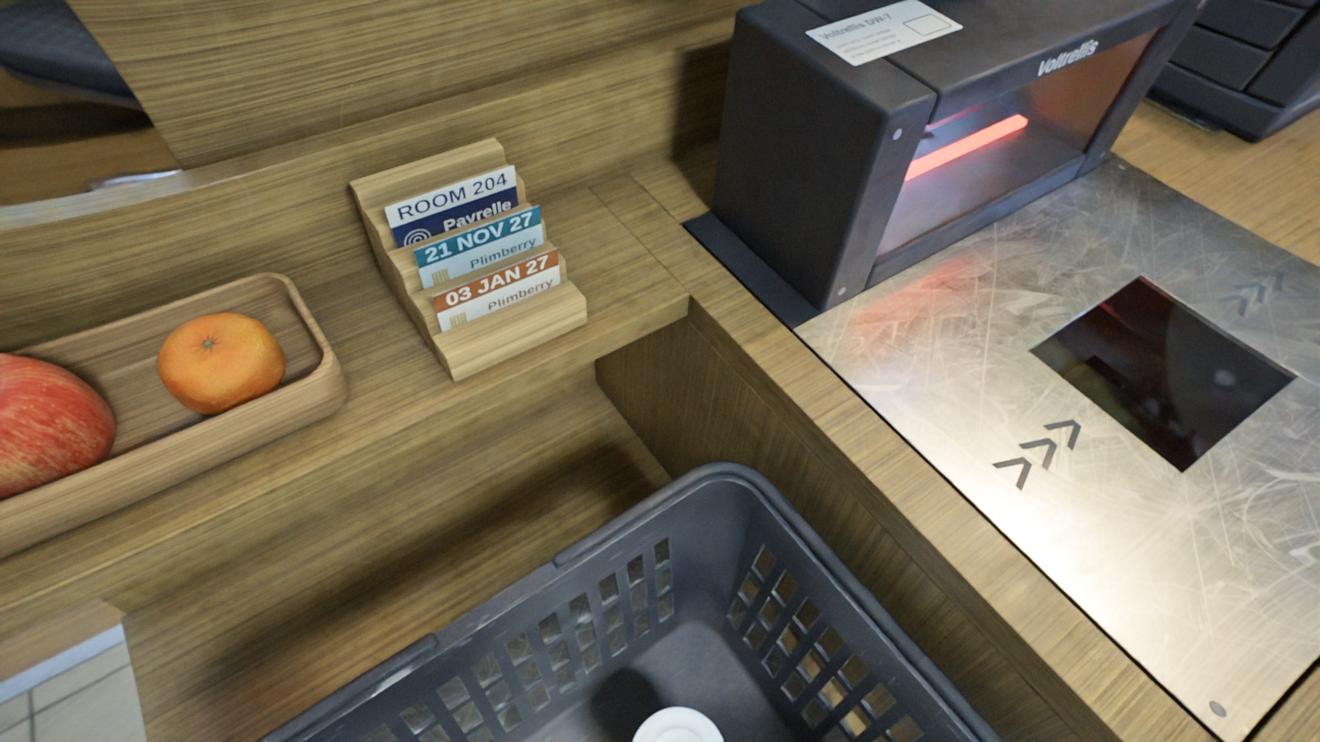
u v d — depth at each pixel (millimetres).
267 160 452
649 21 571
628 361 718
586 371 808
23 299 424
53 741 1130
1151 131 738
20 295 422
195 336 426
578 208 598
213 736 589
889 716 496
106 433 410
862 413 489
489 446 771
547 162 574
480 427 761
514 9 499
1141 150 715
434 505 724
